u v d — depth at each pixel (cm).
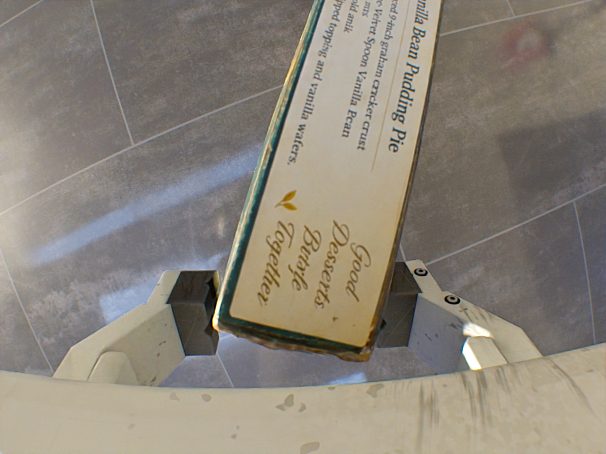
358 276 6.9
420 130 7.4
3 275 24.4
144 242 24.2
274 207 6.7
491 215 24.2
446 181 24.0
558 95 23.4
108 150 23.6
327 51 7.2
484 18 22.8
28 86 23.0
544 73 23.2
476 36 22.9
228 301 6.4
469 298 24.8
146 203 24.0
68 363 5.7
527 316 25.1
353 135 7.2
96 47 22.8
